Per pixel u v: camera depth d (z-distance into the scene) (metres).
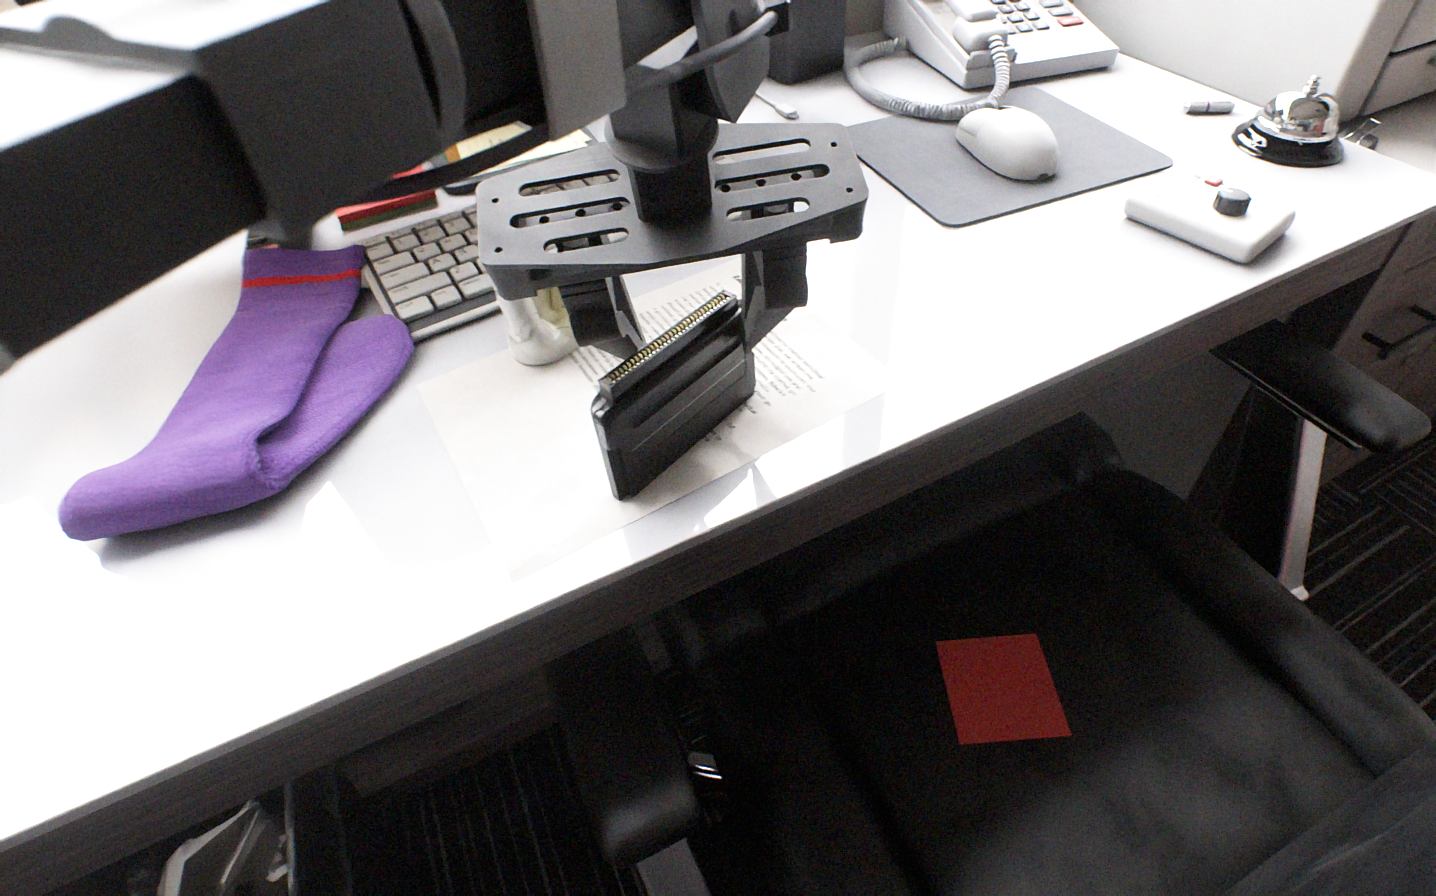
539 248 0.277
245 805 0.701
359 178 0.114
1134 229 0.540
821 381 0.434
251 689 0.310
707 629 0.574
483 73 0.146
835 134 0.301
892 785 0.490
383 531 0.368
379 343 0.459
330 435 0.405
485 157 0.152
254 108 0.096
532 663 0.375
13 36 0.100
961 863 0.452
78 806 0.279
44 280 0.082
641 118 0.241
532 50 0.157
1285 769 0.475
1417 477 1.310
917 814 0.475
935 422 0.407
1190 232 0.515
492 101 0.151
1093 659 0.533
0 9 0.551
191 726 0.300
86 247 0.085
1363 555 1.200
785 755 0.495
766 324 0.354
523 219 0.298
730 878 0.529
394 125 0.117
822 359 0.448
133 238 0.089
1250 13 0.714
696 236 0.279
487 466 0.397
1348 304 0.630
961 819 0.466
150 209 0.090
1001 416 0.447
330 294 0.504
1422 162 0.659
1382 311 0.835
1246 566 0.583
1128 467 1.042
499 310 0.498
